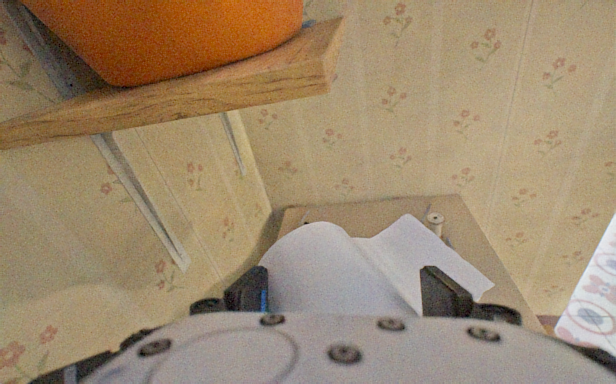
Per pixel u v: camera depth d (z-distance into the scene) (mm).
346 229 560
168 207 358
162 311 332
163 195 351
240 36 174
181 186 386
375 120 545
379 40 466
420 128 539
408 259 190
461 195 608
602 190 546
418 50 464
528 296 749
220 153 498
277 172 659
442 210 546
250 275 123
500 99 485
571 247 635
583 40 419
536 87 465
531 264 684
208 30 163
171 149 373
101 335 257
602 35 412
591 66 436
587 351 68
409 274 181
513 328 60
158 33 162
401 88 503
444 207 552
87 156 260
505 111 495
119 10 155
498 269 415
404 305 122
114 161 284
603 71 437
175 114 154
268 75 133
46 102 230
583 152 512
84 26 164
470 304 90
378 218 567
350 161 607
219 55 175
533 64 447
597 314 862
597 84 448
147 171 329
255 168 647
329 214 613
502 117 501
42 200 221
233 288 107
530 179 559
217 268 455
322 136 585
